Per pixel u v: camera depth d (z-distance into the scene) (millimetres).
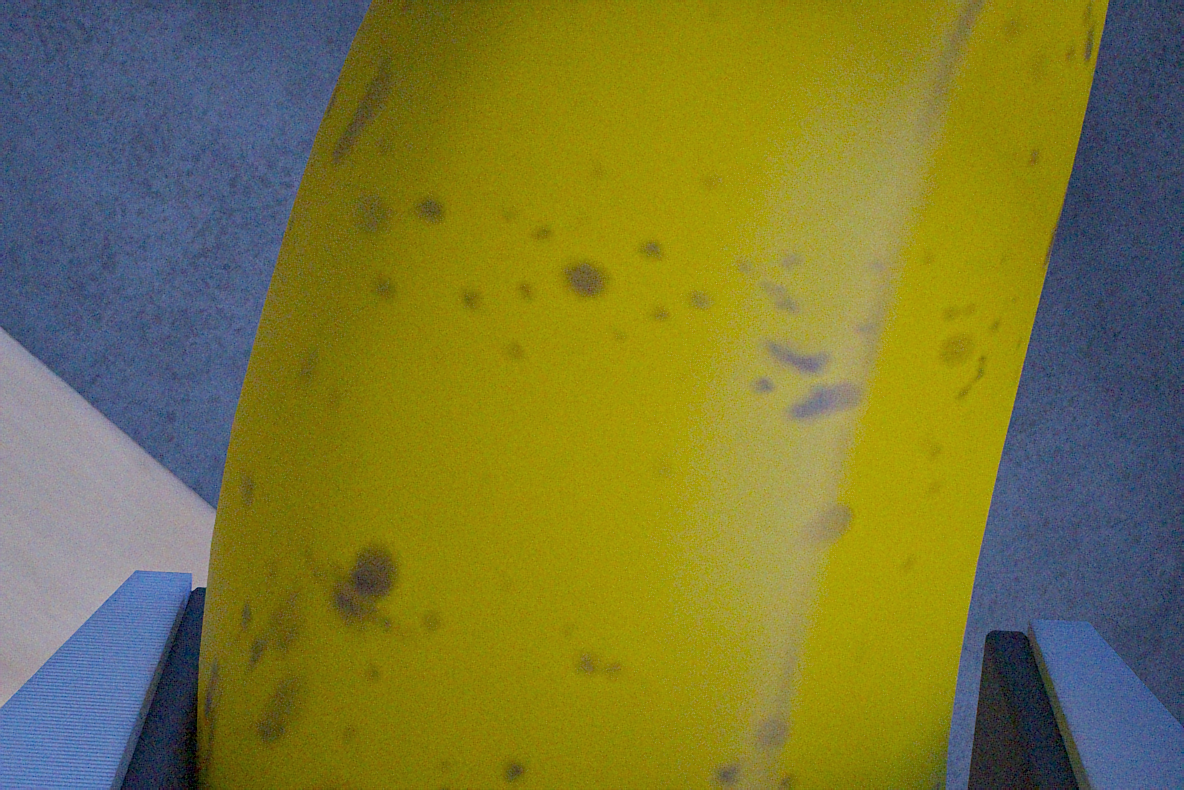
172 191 1305
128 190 1295
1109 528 1625
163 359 1324
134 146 1291
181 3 1284
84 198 1286
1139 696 133
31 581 345
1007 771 133
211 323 1331
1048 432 1585
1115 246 1574
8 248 1275
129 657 134
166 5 1281
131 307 1310
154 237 1307
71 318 1298
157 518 351
